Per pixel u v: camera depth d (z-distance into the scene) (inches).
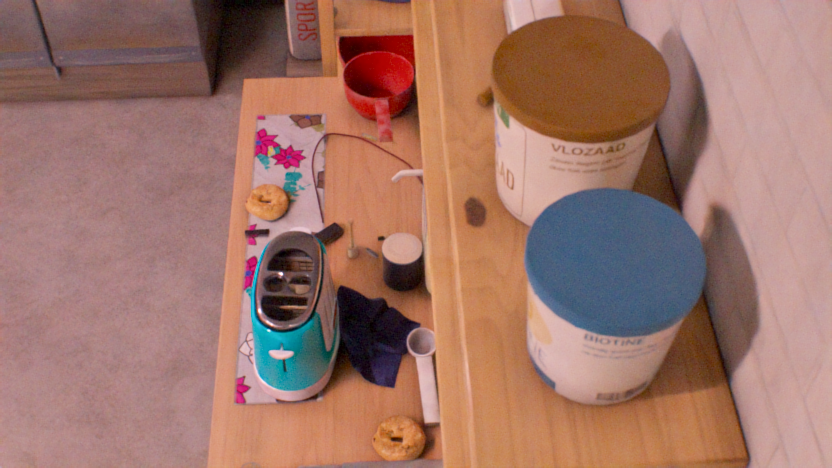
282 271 72.26
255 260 83.95
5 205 135.55
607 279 32.93
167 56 141.65
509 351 37.71
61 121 146.19
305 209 87.63
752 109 33.93
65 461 110.96
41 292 126.09
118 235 132.20
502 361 37.42
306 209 87.63
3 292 126.05
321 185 89.49
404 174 73.14
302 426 73.95
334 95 97.18
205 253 130.30
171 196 136.71
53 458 111.18
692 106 40.44
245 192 88.97
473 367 37.25
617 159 37.96
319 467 69.66
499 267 40.29
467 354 37.62
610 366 33.85
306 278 76.41
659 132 45.33
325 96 97.08
